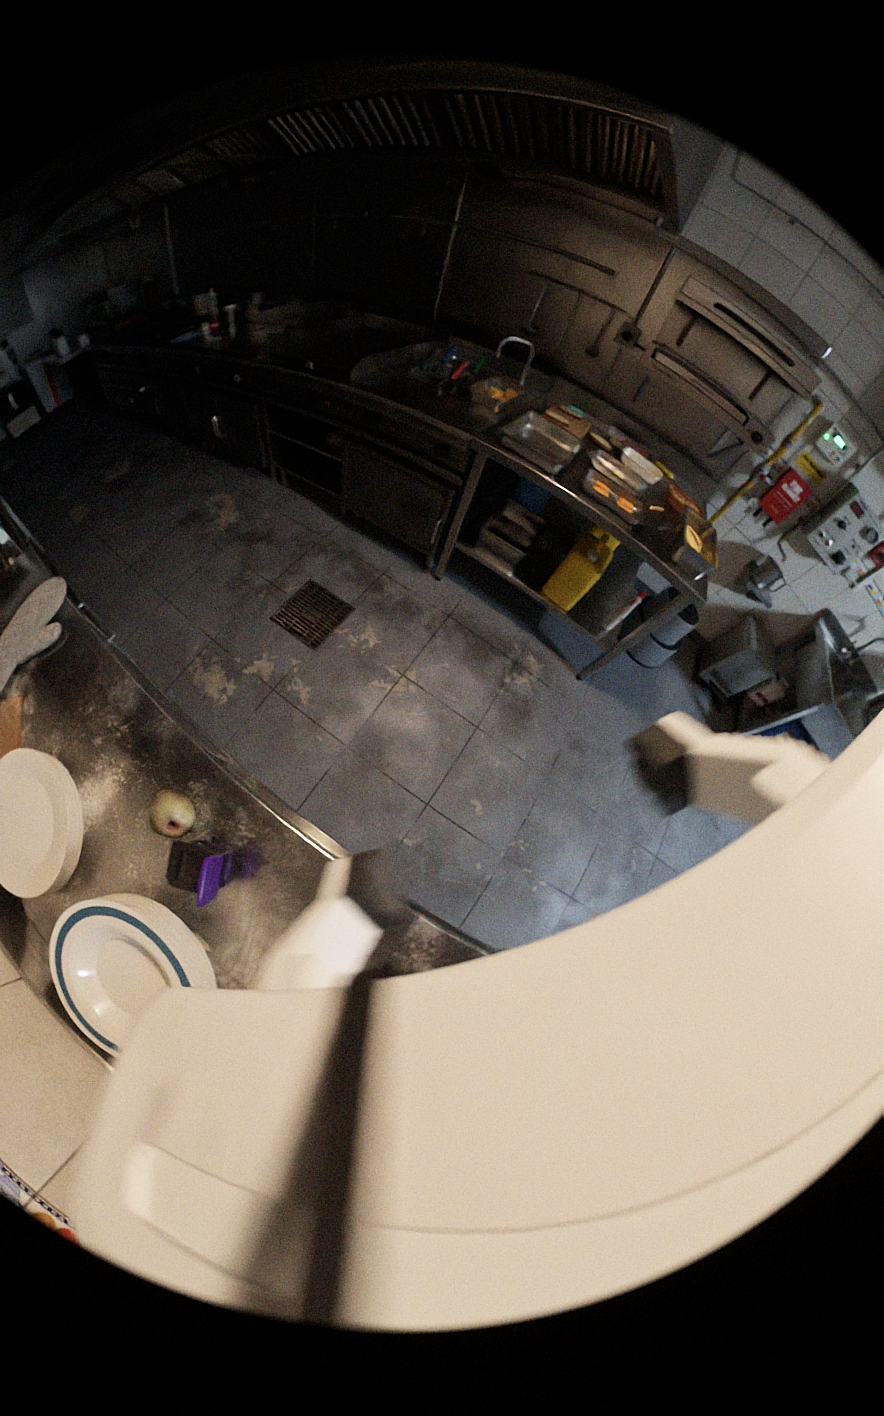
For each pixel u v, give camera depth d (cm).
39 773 41.7
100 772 48.6
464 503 132.3
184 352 120.1
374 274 121.3
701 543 98.0
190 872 41.0
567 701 167.7
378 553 183.2
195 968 34.0
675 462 123.1
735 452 103.3
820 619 117.3
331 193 74.1
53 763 43.5
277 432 157.0
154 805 43.3
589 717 166.4
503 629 176.9
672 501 109.9
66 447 197.2
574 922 129.3
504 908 129.1
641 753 7.5
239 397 141.2
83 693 52.6
